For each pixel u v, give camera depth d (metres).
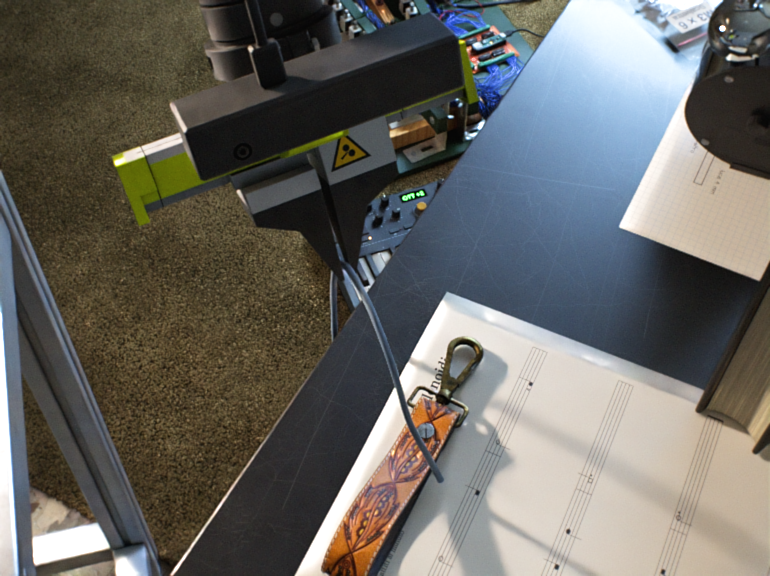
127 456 1.450
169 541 1.381
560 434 0.622
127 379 1.519
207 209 1.701
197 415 1.488
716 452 0.618
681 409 0.634
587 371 0.648
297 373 1.527
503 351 0.655
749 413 0.612
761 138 0.706
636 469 0.611
